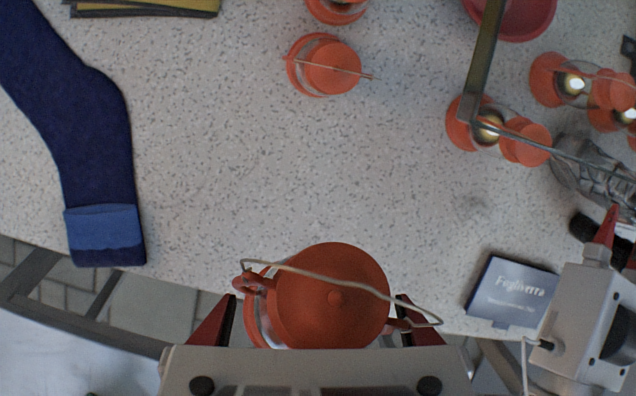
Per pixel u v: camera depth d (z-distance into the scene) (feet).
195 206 1.410
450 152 1.437
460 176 1.463
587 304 0.965
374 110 1.379
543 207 1.526
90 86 1.252
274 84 1.331
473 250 1.543
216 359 0.364
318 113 1.367
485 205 1.500
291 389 0.276
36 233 1.381
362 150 1.410
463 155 1.444
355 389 0.279
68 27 1.211
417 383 0.336
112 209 1.354
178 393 0.327
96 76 1.247
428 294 1.573
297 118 1.365
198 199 1.405
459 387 0.335
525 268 1.538
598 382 0.931
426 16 1.311
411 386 0.339
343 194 1.443
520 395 1.040
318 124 1.376
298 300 0.425
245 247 1.462
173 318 4.702
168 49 1.270
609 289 0.924
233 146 1.370
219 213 1.423
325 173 1.419
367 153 1.414
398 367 0.359
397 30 1.317
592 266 1.003
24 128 1.280
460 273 1.563
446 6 1.307
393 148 1.417
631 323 0.886
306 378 0.349
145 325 4.701
